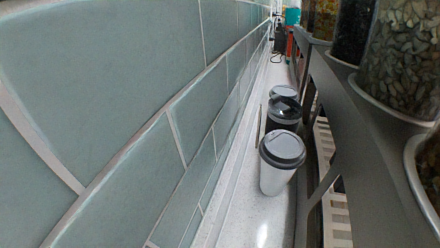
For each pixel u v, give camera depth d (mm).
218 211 248
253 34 437
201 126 184
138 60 82
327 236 223
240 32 289
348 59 243
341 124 171
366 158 110
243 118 430
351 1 196
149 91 96
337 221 261
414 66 99
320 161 350
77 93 53
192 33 131
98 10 53
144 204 104
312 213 286
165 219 133
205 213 240
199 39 145
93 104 62
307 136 333
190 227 194
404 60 105
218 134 253
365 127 118
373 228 79
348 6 205
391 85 126
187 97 143
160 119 112
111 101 71
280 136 300
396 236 58
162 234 130
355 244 93
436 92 92
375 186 90
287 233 285
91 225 63
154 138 108
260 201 348
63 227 50
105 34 59
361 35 205
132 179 91
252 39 431
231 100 299
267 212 326
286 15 1343
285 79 856
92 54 56
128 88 80
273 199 348
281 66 1028
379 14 120
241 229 303
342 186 150
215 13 167
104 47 61
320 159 354
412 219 53
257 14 467
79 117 56
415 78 101
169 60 109
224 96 252
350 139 143
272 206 335
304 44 478
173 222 149
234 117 345
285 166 256
